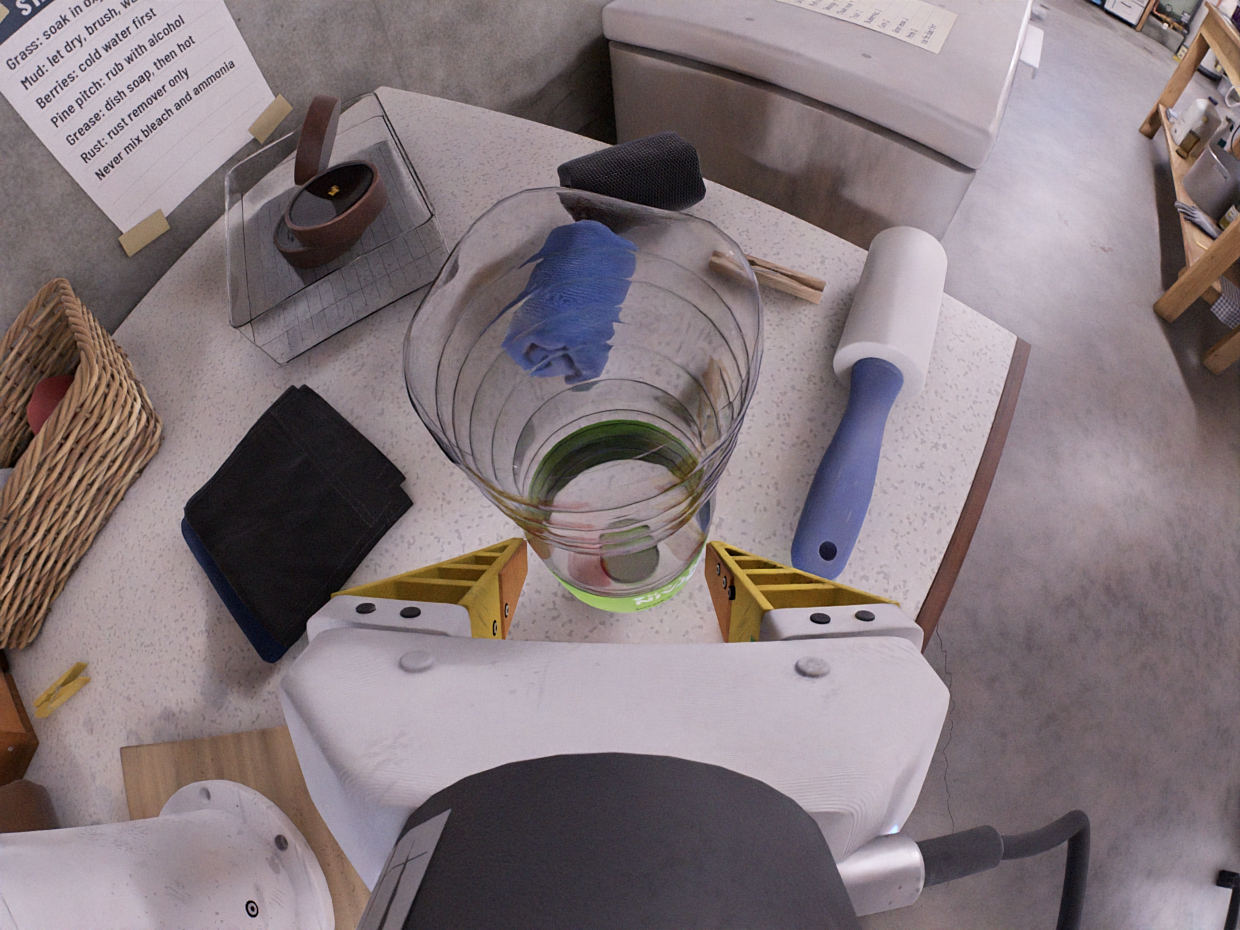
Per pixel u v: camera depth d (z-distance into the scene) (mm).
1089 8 2684
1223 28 960
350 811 56
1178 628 955
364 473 275
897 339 253
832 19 562
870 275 285
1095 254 1460
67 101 240
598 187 310
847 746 61
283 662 255
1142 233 1512
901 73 500
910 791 70
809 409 297
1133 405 1219
